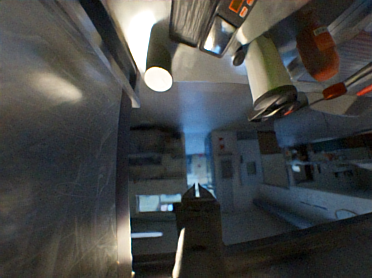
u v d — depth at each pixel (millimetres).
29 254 94
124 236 281
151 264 642
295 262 697
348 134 1353
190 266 71
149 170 3182
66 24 141
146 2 161
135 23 188
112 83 267
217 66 305
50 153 124
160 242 1990
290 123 2027
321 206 1650
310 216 1820
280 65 193
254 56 225
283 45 238
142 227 2557
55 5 125
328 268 634
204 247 89
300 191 2019
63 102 142
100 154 221
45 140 119
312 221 1783
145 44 230
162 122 2553
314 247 787
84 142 179
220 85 1383
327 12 174
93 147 201
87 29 167
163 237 2149
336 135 1379
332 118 1381
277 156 3539
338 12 173
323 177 3524
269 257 754
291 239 726
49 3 118
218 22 188
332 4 163
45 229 111
